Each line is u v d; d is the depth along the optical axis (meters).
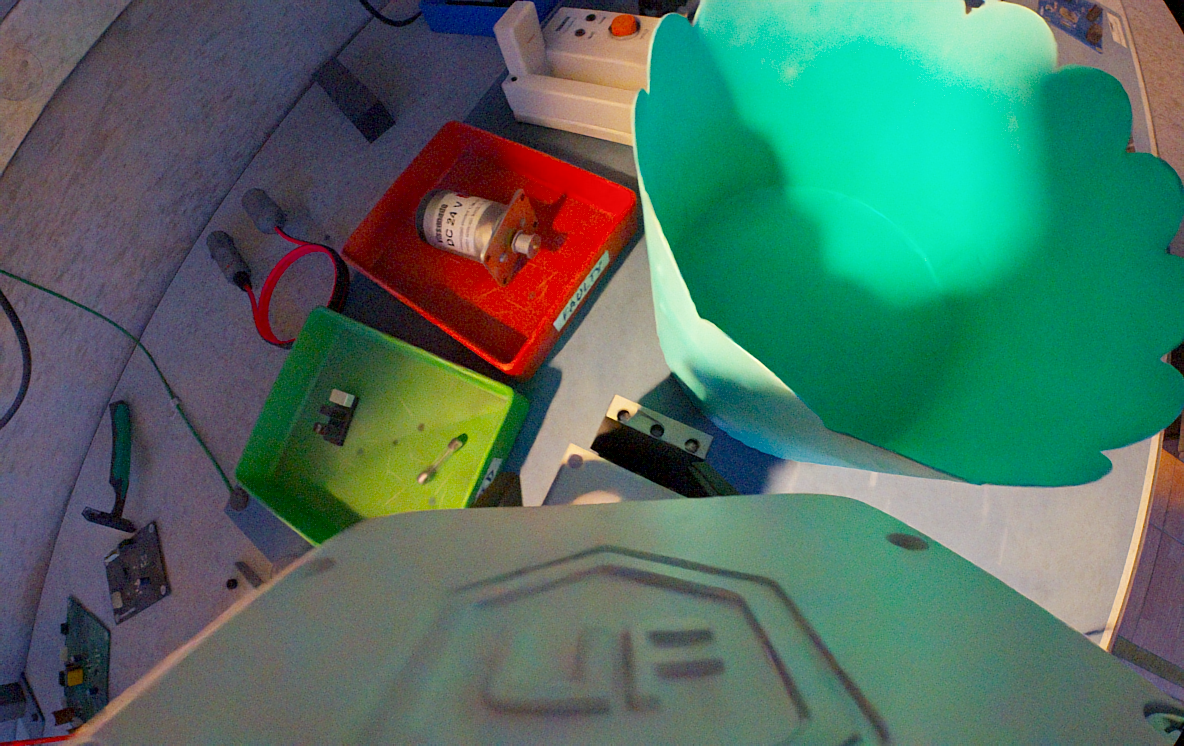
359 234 0.243
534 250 0.224
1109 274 0.099
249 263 0.299
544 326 0.201
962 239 0.173
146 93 0.251
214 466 0.251
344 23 0.370
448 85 0.307
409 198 0.260
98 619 0.249
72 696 0.233
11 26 0.129
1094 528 0.150
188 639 0.228
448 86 0.306
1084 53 0.212
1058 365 0.114
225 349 0.281
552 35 0.247
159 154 0.285
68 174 0.226
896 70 0.145
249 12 0.287
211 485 0.254
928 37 0.126
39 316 0.244
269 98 0.348
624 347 0.221
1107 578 0.142
